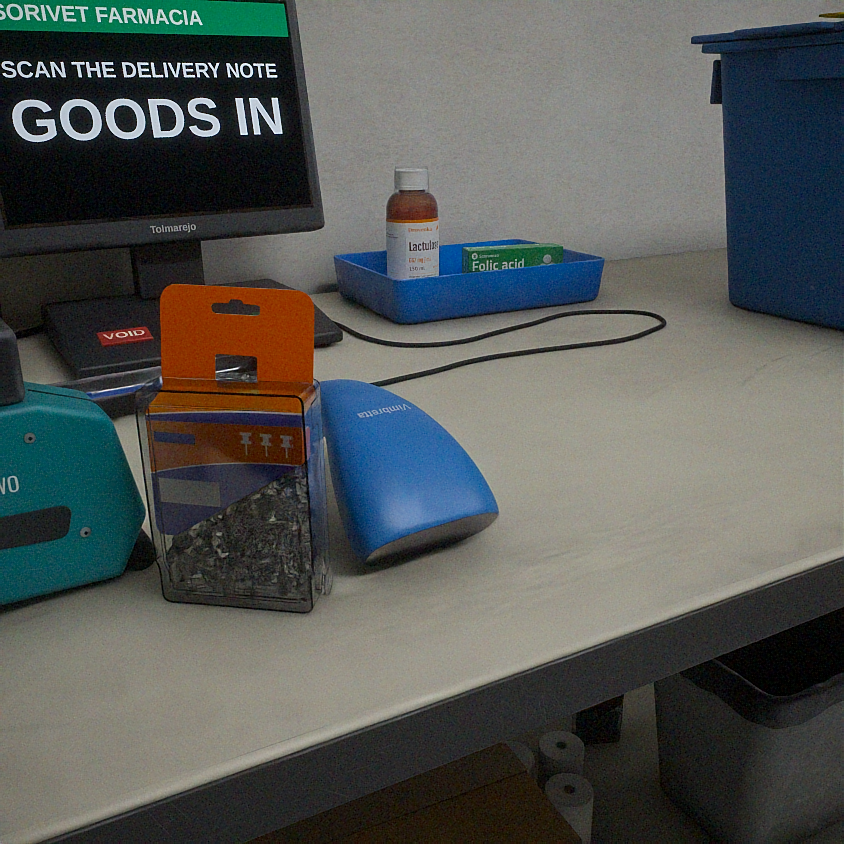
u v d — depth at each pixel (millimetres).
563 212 1118
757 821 1034
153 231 753
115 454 361
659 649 352
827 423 557
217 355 704
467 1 975
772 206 805
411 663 323
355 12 920
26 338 804
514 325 821
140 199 745
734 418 569
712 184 1223
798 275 800
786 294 818
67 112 712
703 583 373
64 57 708
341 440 396
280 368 339
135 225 746
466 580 379
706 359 701
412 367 693
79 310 754
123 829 258
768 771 996
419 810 902
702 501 450
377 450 390
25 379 679
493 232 1078
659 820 1142
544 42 1035
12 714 298
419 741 304
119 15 725
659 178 1175
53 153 709
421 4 951
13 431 337
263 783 278
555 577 380
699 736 1075
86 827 253
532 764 1132
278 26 791
